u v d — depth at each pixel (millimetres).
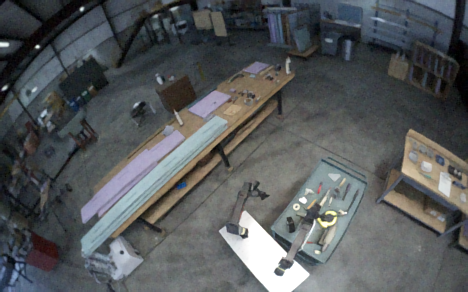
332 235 996
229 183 2684
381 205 1843
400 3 3223
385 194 1681
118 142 4068
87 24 9317
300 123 3234
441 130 2174
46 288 1217
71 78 6618
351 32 5439
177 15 12373
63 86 6389
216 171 2885
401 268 1146
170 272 1838
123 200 1639
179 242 2145
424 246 1157
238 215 1050
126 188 1812
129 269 1779
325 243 982
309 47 5203
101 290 1553
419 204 1450
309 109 3447
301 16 5240
